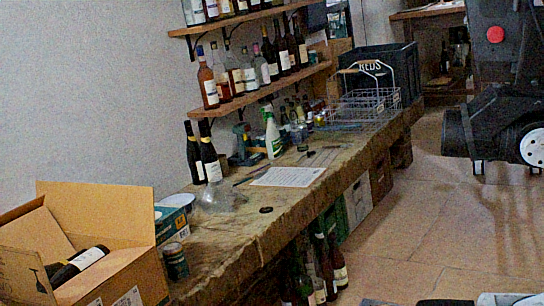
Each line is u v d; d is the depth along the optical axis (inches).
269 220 74.36
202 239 72.43
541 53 40.02
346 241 100.79
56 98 73.12
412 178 124.34
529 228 93.10
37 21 70.36
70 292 50.58
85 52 76.69
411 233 99.13
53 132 72.90
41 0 70.74
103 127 79.87
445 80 176.68
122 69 82.45
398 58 114.30
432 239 95.60
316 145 103.95
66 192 63.35
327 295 82.40
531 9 37.91
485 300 55.56
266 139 98.97
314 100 127.30
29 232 60.48
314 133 111.38
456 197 110.30
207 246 69.84
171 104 91.54
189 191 92.23
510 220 97.00
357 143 100.75
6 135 67.41
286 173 90.82
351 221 103.21
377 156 104.54
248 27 109.09
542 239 88.96
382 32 169.72
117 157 82.34
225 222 76.47
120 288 51.72
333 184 88.25
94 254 58.66
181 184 94.25
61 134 73.91
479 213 101.78
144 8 85.71
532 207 100.21
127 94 83.50
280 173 91.39
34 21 70.01
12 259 46.52
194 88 96.23
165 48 89.90
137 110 85.33
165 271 65.41
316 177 86.37
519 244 88.77
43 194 62.64
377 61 111.72
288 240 77.14
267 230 72.36
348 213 101.26
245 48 100.21
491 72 42.43
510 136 44.84
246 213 78.28
